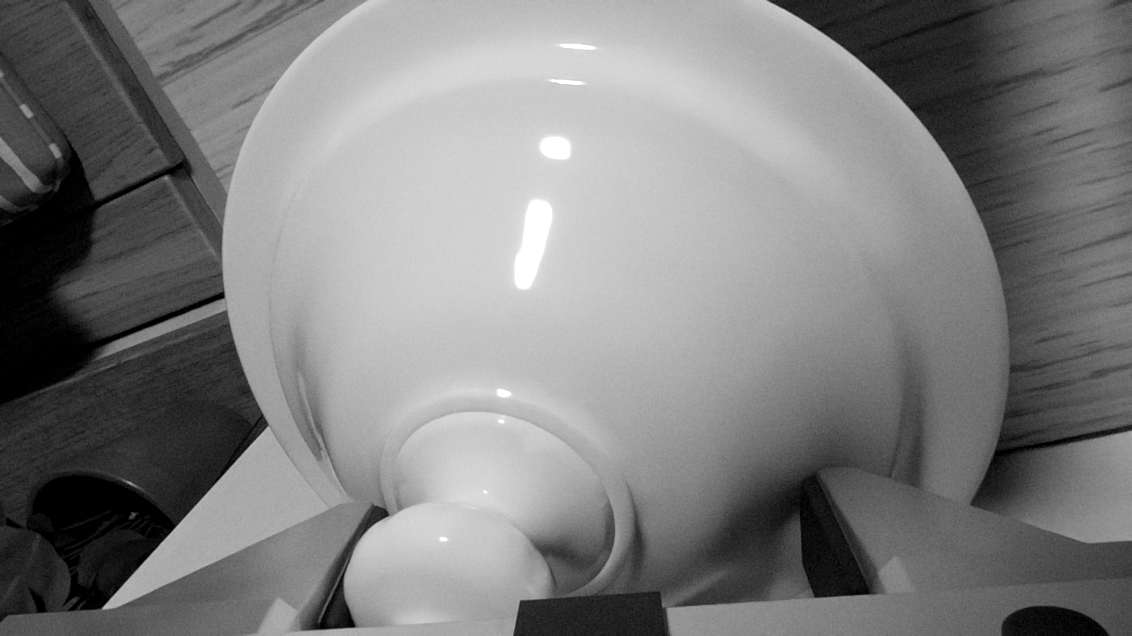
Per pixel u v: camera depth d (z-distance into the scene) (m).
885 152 0.120
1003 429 0.215
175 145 0.732
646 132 0.117
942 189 0.120
